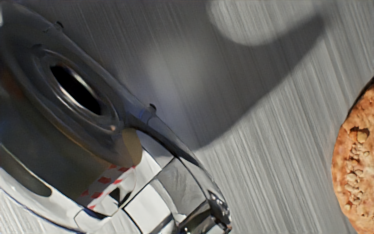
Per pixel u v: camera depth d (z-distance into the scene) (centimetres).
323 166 33.2
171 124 32.7
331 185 33.5
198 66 32.0
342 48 31.8
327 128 32.8
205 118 32.6
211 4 31.3
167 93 32.3
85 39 31.7
